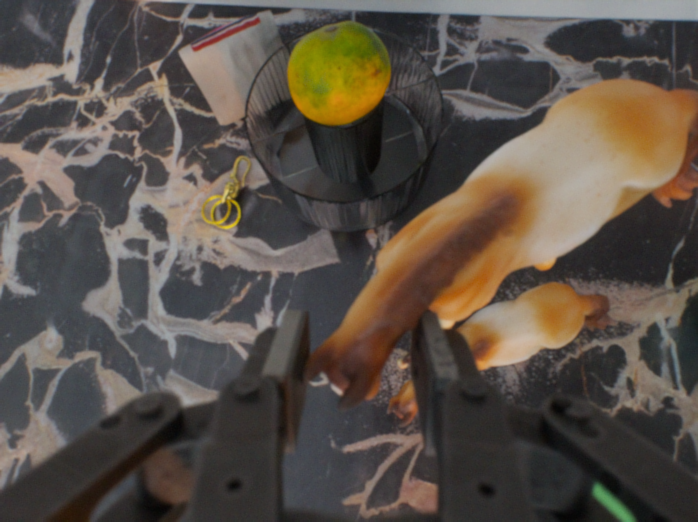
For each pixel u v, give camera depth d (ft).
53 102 1.843
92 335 1.622
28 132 1.818
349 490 1.463
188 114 1.799
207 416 0.314
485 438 0.269
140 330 1.616
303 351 0.413
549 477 0.289
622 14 1.766
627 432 0.274
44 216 1.734
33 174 1.776
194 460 0.297
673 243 1.583
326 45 1.063
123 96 1.832
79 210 1.732
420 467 1.466
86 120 1.817
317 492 1.467
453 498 0.209
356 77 1.069
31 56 1.896
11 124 1.830
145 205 1.722
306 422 1.516
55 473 0.247
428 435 0.353
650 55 1.746
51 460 0.256
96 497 0.245
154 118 1.803
